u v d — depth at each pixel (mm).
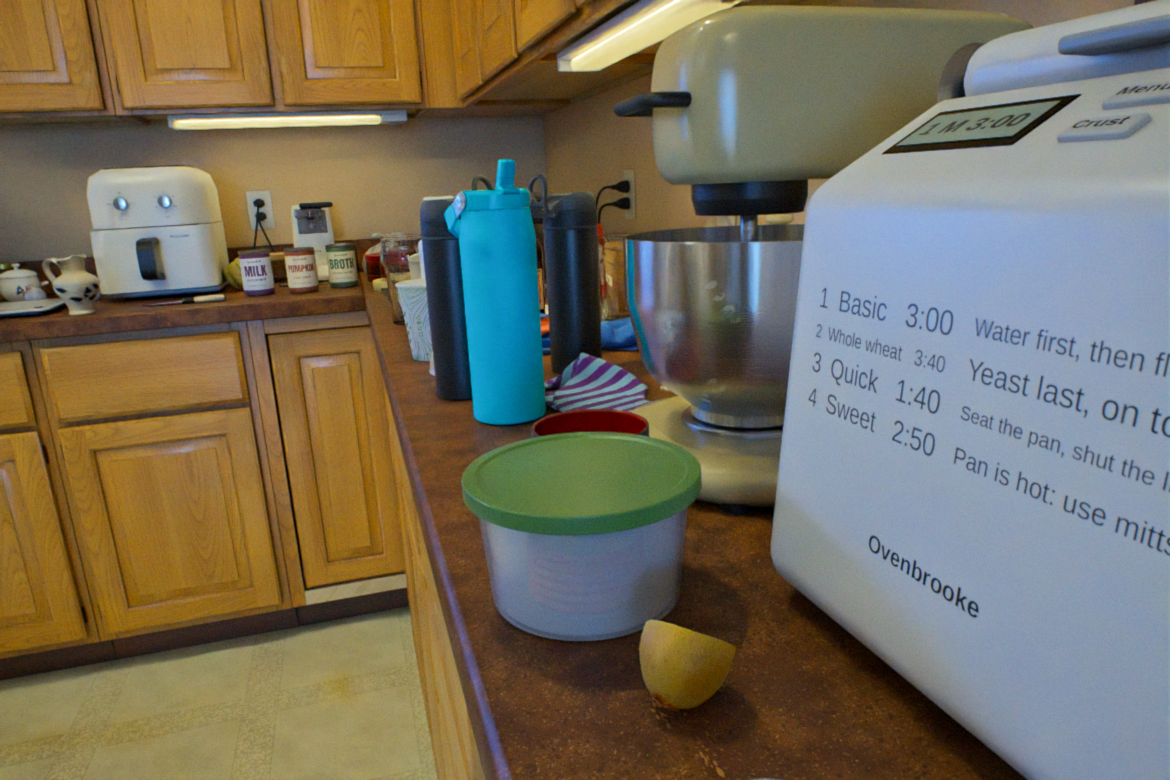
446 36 2112
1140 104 276
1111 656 245
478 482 431
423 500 615
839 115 551
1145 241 231
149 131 2219
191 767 1631
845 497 372
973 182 299
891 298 337
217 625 2089
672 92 539
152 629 1966
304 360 1933
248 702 1838
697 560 495
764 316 538
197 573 1947
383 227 2472
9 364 1714
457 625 437
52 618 1877
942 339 310
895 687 363
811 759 321
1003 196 282
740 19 524
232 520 1946
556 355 993
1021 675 278
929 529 320
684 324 562
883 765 315
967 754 319
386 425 2024
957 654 307
